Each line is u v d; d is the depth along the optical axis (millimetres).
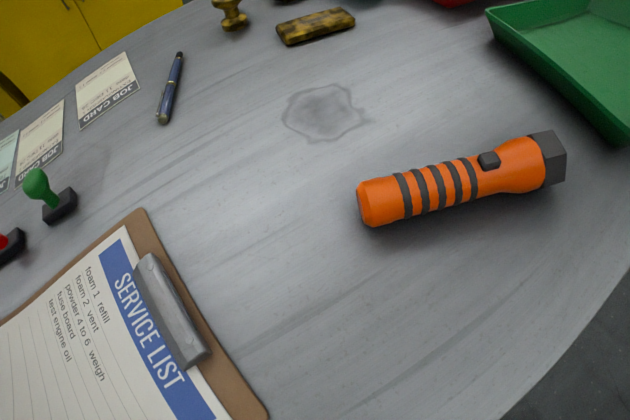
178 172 344
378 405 220
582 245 257
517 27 420
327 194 312
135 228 311
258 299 270
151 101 411
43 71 1331
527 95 355
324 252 285
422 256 274
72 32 1296
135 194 337
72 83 487
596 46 403
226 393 230
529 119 336
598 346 885
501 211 285
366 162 325
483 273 260
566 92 337
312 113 364
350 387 229
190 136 368
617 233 255
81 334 256
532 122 333
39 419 216
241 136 358
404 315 252
